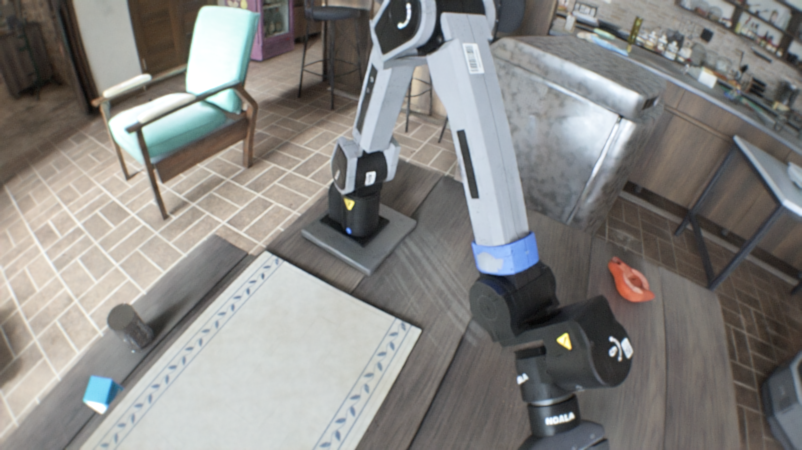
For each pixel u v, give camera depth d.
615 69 1.097
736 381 1.198
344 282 0.539
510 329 0.293
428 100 2.735
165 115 1.323
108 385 0.474
